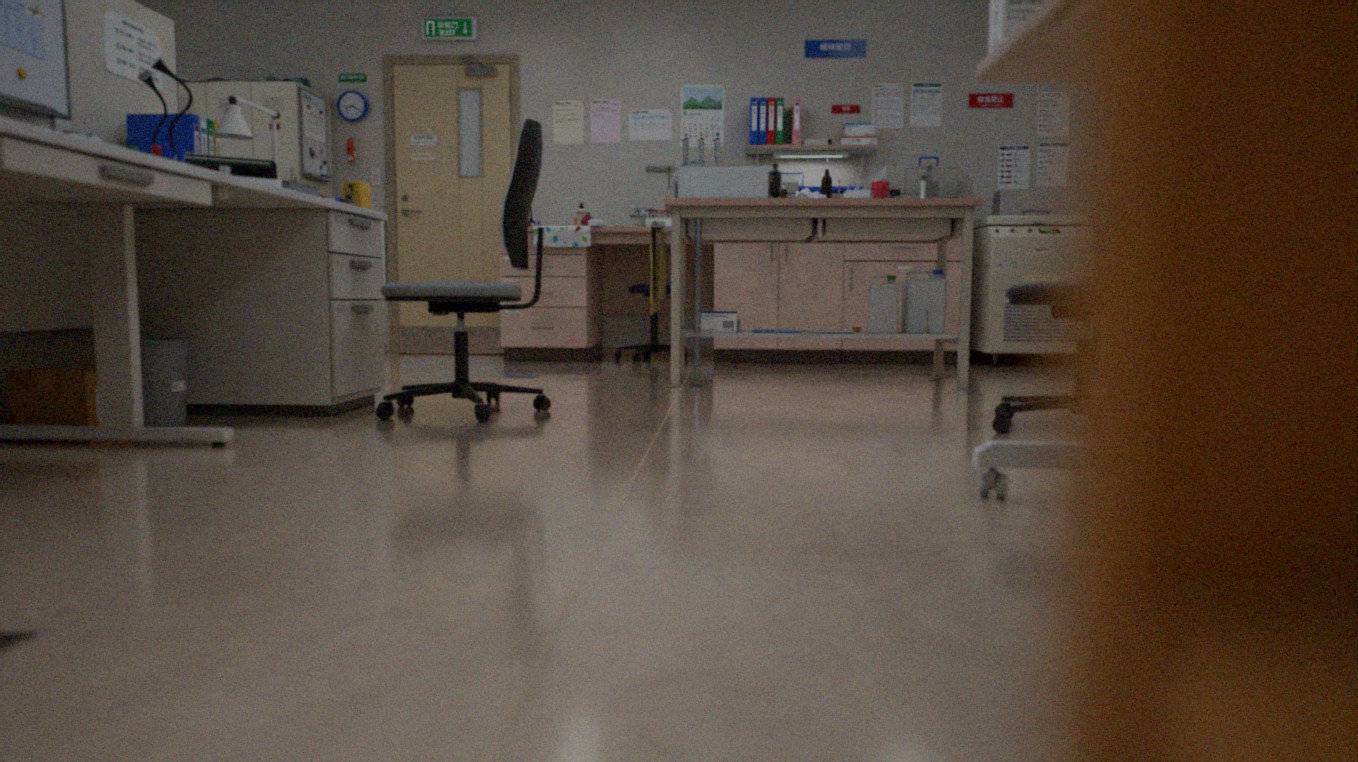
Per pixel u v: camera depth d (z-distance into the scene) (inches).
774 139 226.04
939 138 233.07
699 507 66.45
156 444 93.33
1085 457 4.28
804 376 180.39
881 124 233.43
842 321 213.06
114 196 81.96
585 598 46.15
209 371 115.51
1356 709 3.15
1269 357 3.91
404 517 62.94
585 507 66.25
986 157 232.90
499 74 236.93
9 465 81.36
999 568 51.72
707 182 152.37
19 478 75.61
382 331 130.05
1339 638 3.82
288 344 114.64
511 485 73.89
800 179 235.84
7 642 39.76
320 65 239.56
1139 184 3.88
